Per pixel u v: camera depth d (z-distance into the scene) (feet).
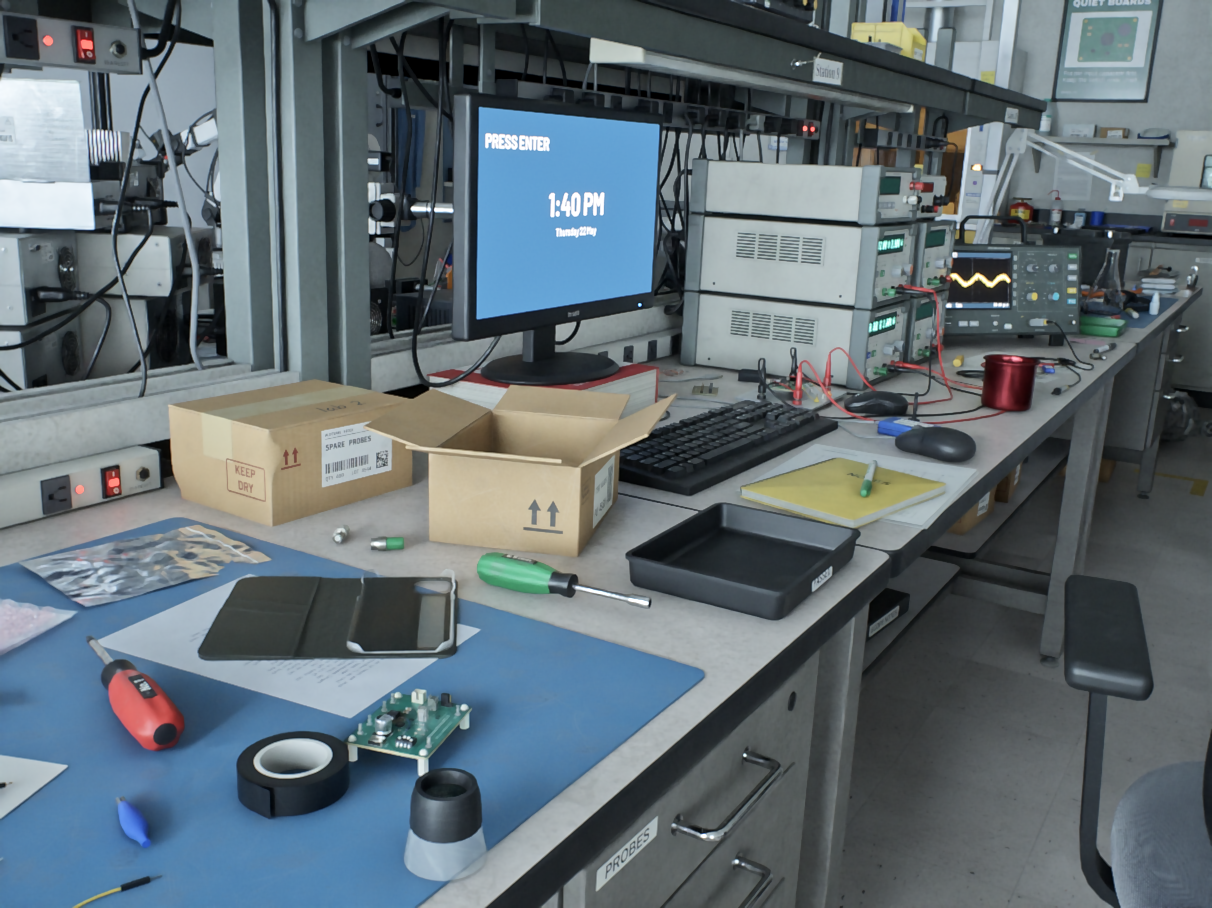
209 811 2.098
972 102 9.171
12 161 4.817
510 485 3.511
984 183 14.882
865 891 6.260
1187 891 3.216
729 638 2.976
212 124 11.506
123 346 5.631
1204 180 20.610
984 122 11.694
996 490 11.467
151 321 5.655
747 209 6.519
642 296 5.707
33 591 3.070
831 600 3.267
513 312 4.764
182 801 2.126
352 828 2.065
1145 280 12.781
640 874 2.731
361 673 2.672
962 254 7.952
